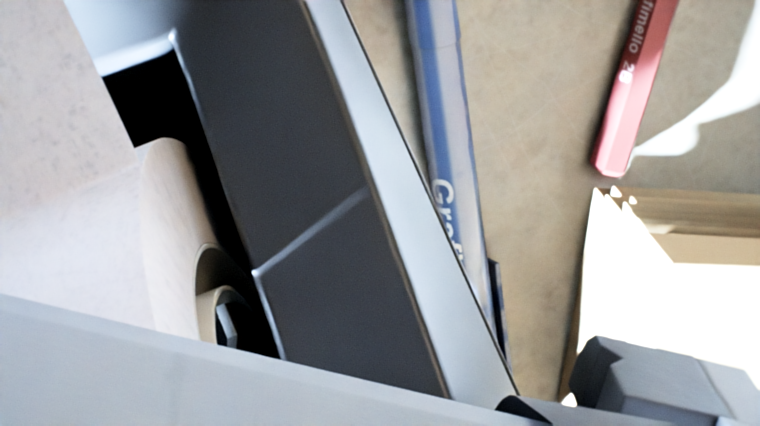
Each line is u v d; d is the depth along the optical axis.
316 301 0.151
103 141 0.145
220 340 0.164
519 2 0.327
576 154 0.340
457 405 0.107
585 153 0.341
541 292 0.350
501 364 0.163
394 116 0.166
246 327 0.160
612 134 0.333
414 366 0.149
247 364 0.103
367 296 0.150
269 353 0.168
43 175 0.146
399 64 0.327
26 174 0.146
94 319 0.104
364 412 0.100
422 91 0.323
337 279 0.151
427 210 0.161
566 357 0.354
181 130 0.173
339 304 0.151
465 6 0.325
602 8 0.330
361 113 0.155
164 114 0.170
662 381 0.149
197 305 0.152
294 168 0.153
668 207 0.331
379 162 0.154
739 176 0.349
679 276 0.319
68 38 0.142
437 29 0.316
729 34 0.337
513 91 0.333
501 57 0.330
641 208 0.330
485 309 0.340
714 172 0.348
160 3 0.155
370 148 0.154
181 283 0.144
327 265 0.151
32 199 0.147
